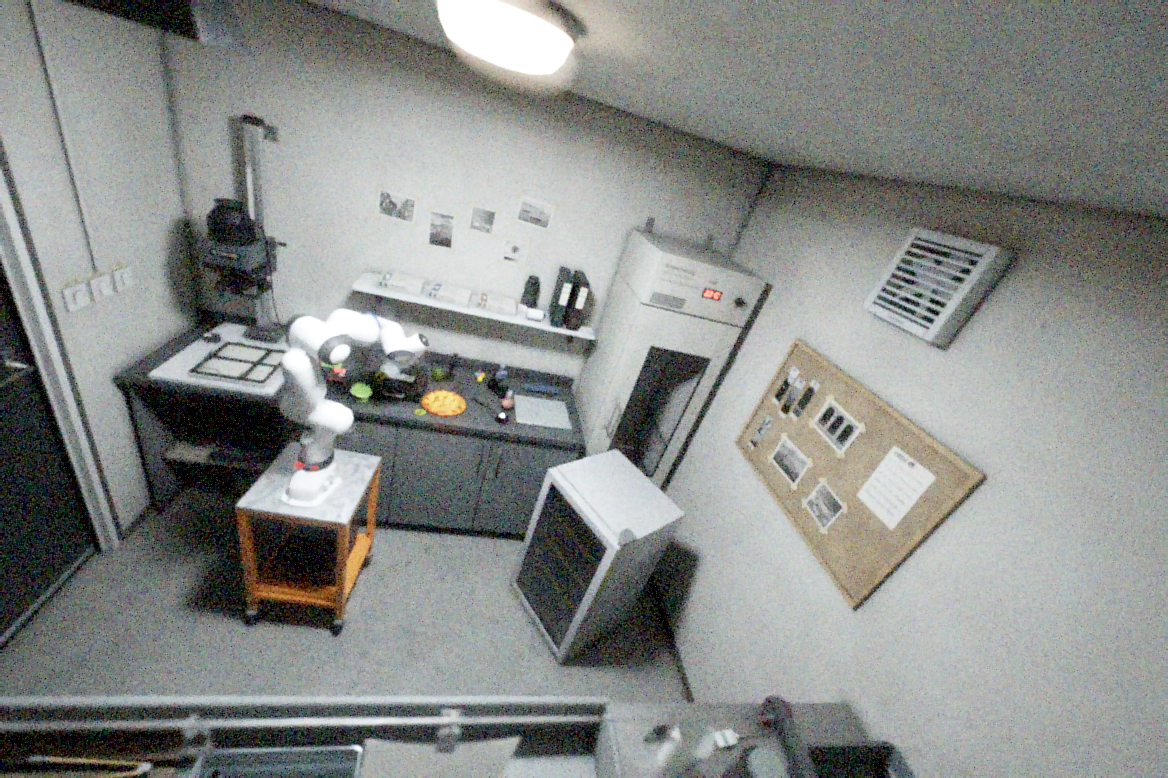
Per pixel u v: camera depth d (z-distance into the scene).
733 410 2.157
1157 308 0.876
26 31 1.234
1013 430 1.067
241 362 1.987
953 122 0.725
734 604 1.904
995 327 1.142
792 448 1.728
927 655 1.160
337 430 1.545
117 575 1.893
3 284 1.350
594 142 2.060
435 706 1.027
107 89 1.513
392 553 2.336
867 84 0.676
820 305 1.735
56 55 1.326
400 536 2.439
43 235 1.390
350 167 1.996
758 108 1.082
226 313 2.270
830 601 1.462
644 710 1.161
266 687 1.701
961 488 1.138
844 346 1.590
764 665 1.684
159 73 1.719
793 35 0.582
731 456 2.108
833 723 1.272
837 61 0.623
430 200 2.106
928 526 1.198
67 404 1.593
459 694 1.858
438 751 0.504
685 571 2.307
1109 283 0.950
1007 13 0.389
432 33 1.517
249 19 1.696
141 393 1.882
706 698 1.970
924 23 0.449
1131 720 0.818
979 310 1.186
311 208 2.064
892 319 1.356
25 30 1.231
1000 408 1.101
